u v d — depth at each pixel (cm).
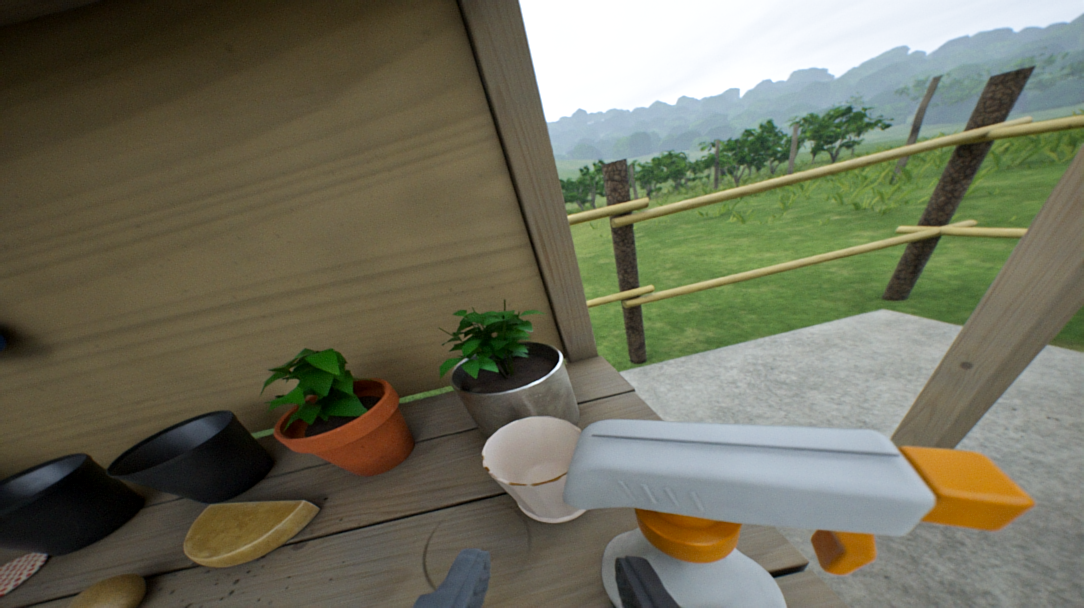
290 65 29.9
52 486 35.6
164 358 45.4
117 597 28.4
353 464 36.4
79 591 33.3
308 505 34.3
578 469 9.8
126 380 46.7
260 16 27.9
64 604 32.1
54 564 37.5
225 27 28.0
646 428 9.9
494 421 34.4
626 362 189.0
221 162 33.4
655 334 212.7
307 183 35.4
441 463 38.4
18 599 34.0
